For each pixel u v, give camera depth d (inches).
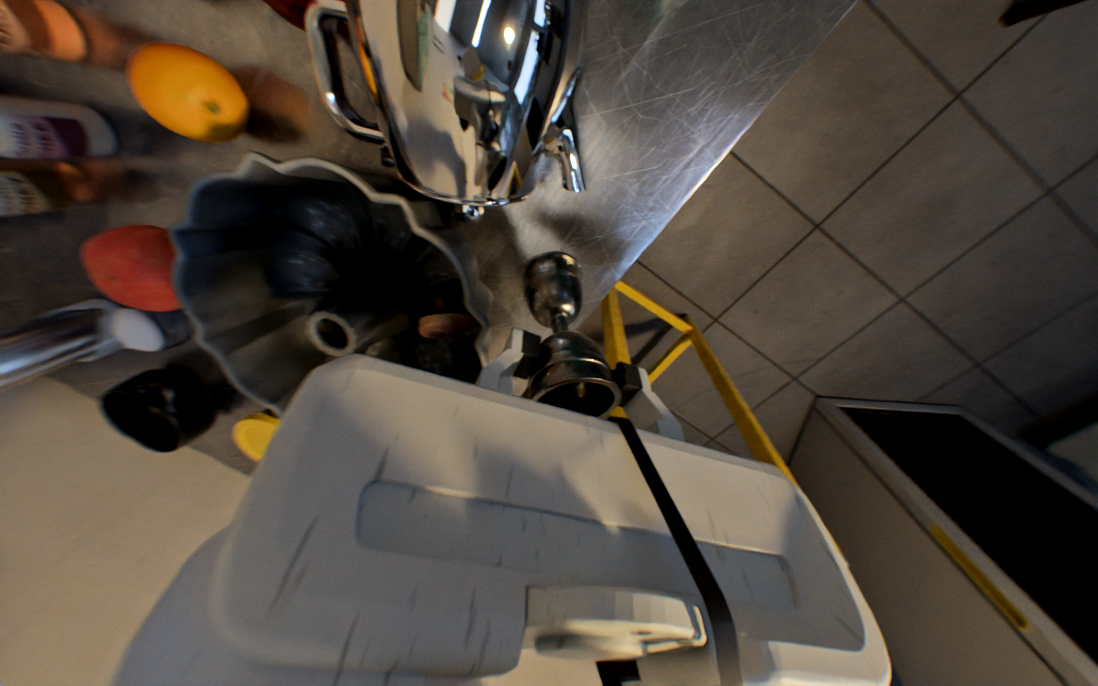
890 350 46.68
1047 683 25.06
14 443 17.58
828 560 4.83
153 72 9.20
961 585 30.85
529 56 6.43
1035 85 33.31
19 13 9.91
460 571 3.24
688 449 5.49
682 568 4.20
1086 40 31.56
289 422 3.58
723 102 10.00
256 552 2.81
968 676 29.98
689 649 3.89
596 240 12.20
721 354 50.04
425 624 2.89
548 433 4.68
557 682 23.59
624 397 6.86
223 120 10.30
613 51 9.79
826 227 41.00
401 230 12.70
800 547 4.97
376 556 3.08
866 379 48.98
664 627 3.10
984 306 42.74
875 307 44.41
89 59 11.61
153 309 12.93
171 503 19.23
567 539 3.91
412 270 12.93
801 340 47.60
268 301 13.38
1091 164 35.42
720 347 49.57
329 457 3.47
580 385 7.47
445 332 12.29
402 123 7.26
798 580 4.59
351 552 3.03
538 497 4.02
